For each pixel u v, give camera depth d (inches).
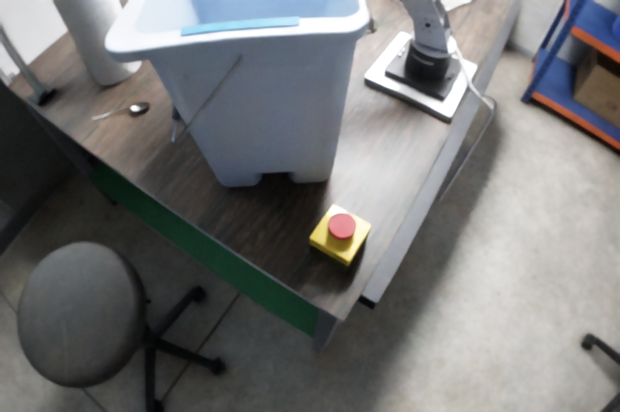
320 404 43.01
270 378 44.59
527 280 49.69
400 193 24.88
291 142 20.75
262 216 24.20
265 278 41.46
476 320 47.35
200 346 46.57
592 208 55.08
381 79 29.01
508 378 43.37
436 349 45.79
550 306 47.65
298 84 16.47
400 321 47.72
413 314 48.10
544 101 62.88
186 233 44.08
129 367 44.87
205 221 24.07
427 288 49.72
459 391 43.05
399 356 45.57
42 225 54.78
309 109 18.18
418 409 42.29
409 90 28.45
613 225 53.44
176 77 15.39
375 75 29.23
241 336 47.11
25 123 43.87
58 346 25.36
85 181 58.62
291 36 12.87
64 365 24.68
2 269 51.00
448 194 56.57
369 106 28.53
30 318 26.31
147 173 25.90
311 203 24.60
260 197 24.85
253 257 22.91
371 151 26.50
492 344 45.68
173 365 45.20
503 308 47.94
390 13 34.70
